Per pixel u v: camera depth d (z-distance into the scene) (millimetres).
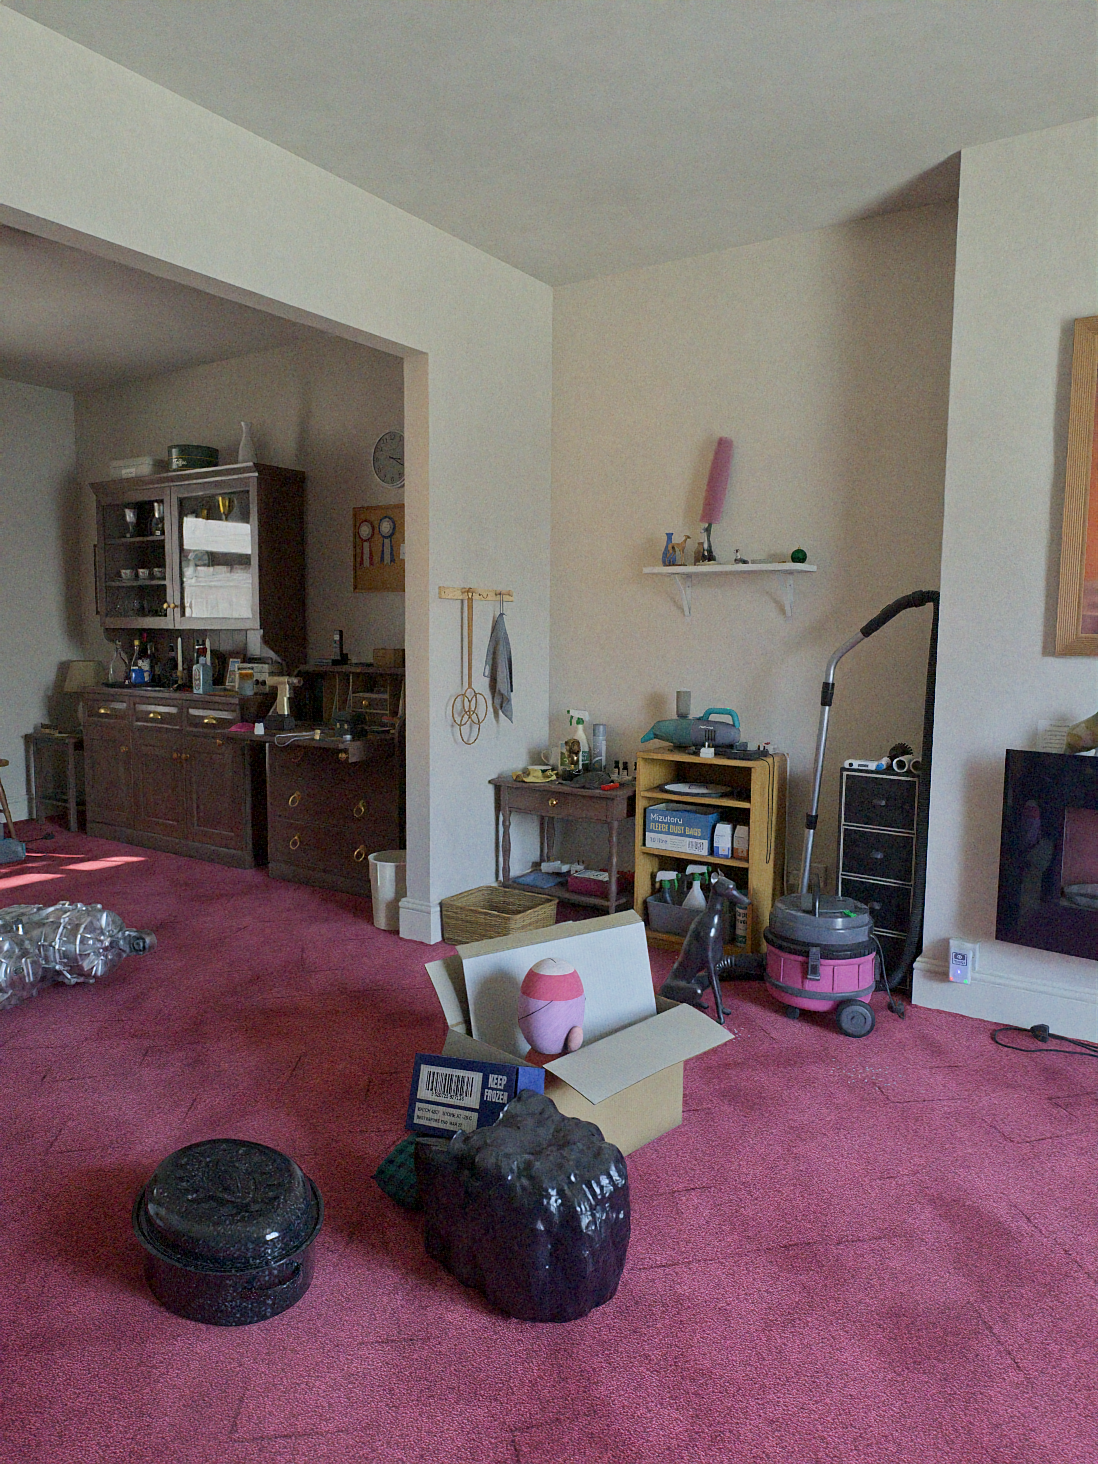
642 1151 2321
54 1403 1553
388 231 3400
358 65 2559
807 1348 1688
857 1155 2311
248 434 5073
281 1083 2649
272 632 5007
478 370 3847
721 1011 3075
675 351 3927
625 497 4103
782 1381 1613
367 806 4409
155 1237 1787
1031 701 2986
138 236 2639
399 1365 1641
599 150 3004
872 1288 1844
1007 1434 1510
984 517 3018
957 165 3078
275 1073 2708
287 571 5061
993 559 3014
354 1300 1798
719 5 2299
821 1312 1778
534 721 4317
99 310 4582
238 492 5333
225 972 3491
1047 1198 2142
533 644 4273
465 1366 1640
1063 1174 2237
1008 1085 2675
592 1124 1896
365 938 3886
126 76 2582
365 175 3185
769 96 2690
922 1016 3149
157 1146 2323
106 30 2416
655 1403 1565
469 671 3827
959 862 3138
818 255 3585
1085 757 2796
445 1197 1817
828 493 3633
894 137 2907
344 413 4952
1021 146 2884
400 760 4295
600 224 3556
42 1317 1746
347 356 4910
